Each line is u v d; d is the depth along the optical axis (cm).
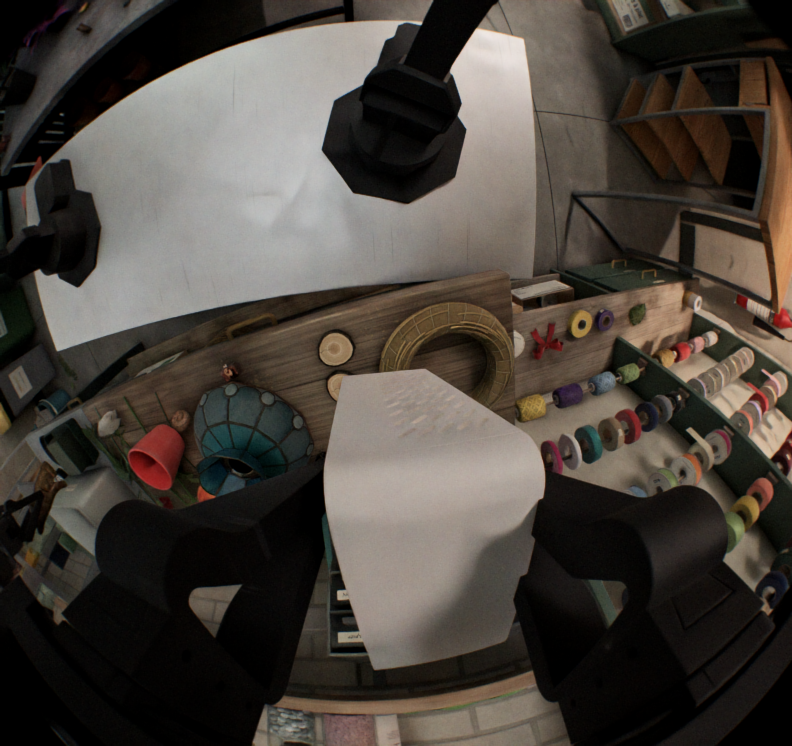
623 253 126.7
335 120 31.3
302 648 45.3
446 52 14.3
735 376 58.2
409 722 28.1
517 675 20.0
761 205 25.3
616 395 89.6
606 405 87.3
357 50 25.8
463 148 36.0
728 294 96.1
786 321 51.7
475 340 44.2
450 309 38.2
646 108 64.3
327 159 35.0
